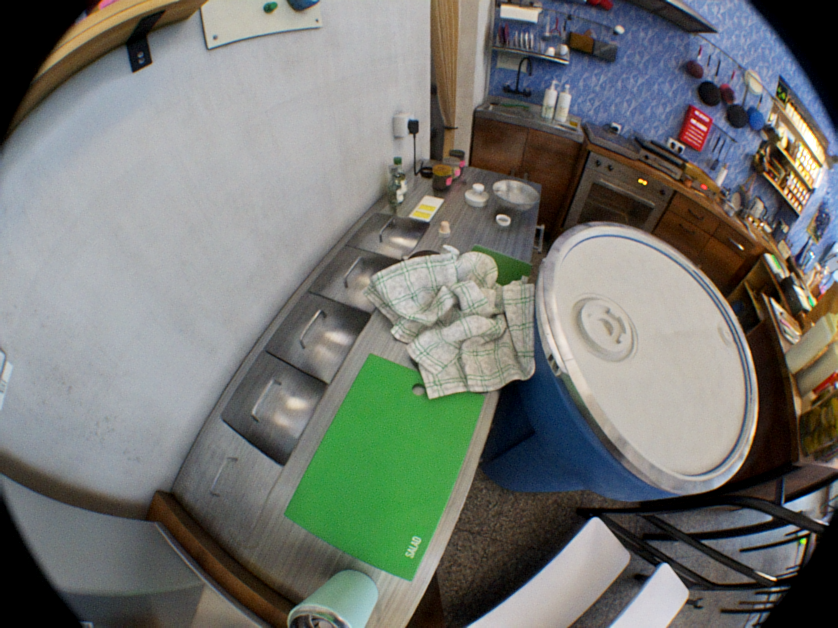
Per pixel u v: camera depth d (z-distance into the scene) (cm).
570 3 73.2
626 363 34.9
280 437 39.4
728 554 46.4
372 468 36.8
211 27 14.2
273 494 34.3
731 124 66.8
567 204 152.3
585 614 60.4
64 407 12.1
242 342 47.3
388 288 49.0
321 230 60.8
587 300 42.9
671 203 110.9
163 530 21.8
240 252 40.7
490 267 55.1
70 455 11.5
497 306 52.2
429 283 48.7
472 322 44.5
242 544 28.3
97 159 11.5
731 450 22.7
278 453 37.8
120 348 22.1
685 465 24.1
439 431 40.2
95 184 12.7
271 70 28.5
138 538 15.1
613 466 28.1
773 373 38.4
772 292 95.2
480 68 125.1
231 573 22.4
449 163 81.9
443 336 45.5
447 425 40.7
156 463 28.7
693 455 24.6
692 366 33.3
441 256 45.6
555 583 62.4
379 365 46.8
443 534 31.9
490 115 140.0
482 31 102.3
